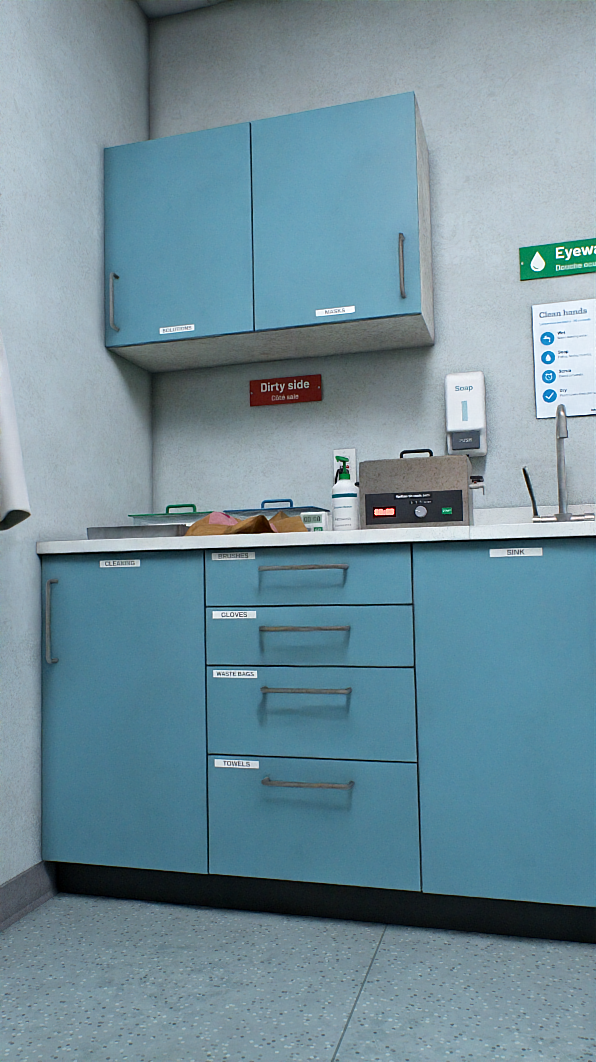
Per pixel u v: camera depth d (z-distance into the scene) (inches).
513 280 94.94
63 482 85.61
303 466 100.77
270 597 74.24
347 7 102.48
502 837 67.52
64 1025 56.80
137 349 96.24
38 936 71.32
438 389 96.66
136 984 62.41
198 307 92.08
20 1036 55.53
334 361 100.41
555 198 94.13
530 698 67.52
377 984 61.65
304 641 73.13
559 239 93.75
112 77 99.55
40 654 80.44
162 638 76.97
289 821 72.60
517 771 67.48
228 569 75.52
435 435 96.46
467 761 68.64
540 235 94.37
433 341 95.96
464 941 68.63
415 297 85.24
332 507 91.33
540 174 94.75
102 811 77.71
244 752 74.11
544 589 67.68
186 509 104.80
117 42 101.17
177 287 92.94
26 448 79.44
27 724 77.94
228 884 76.72
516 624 68.15
